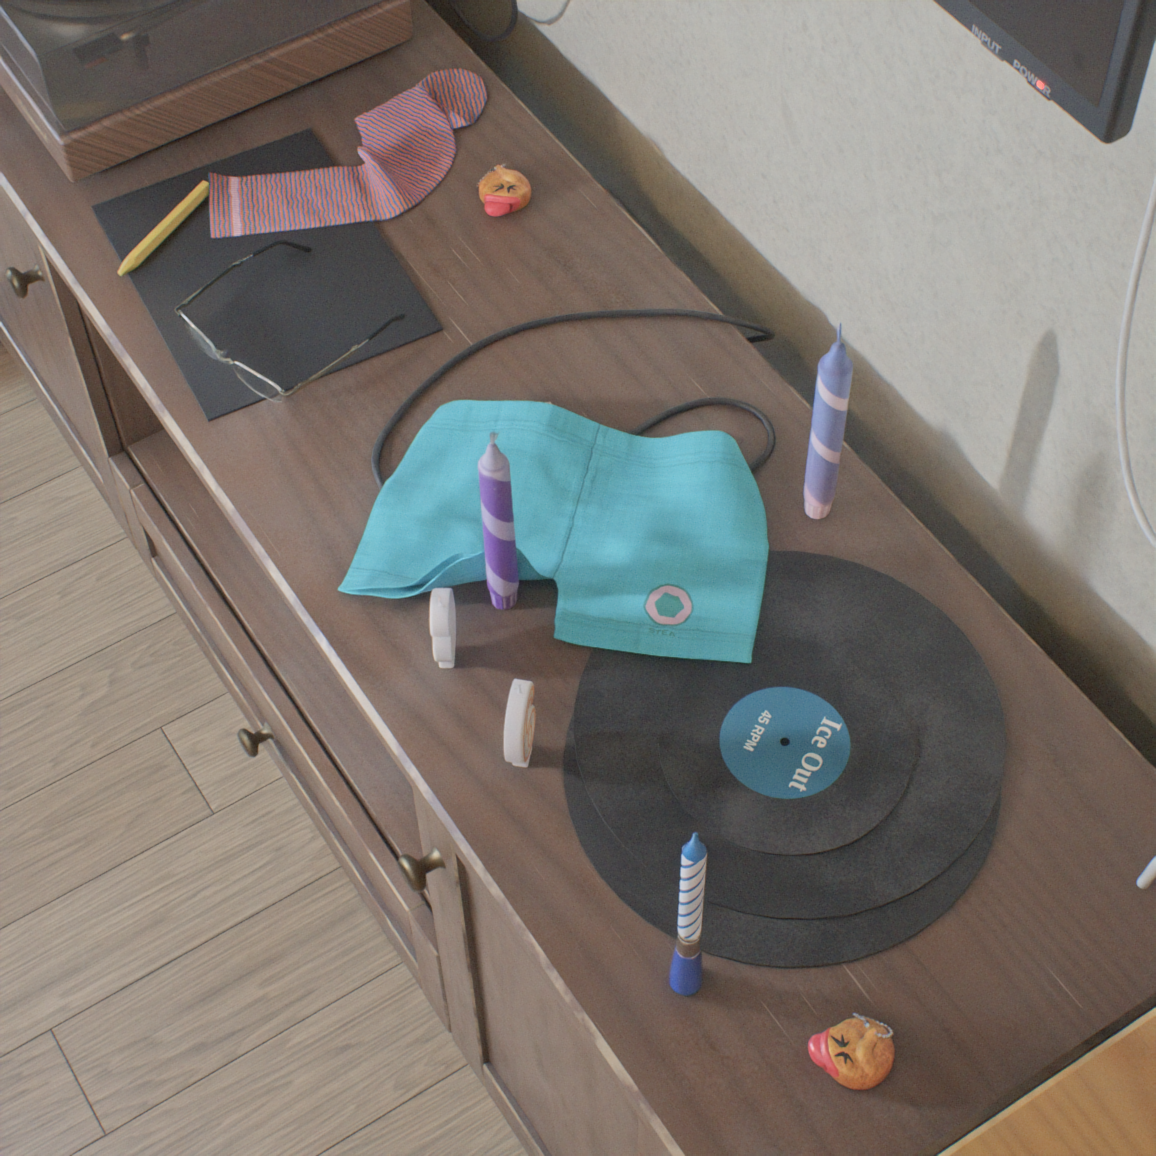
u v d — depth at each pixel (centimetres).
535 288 167.9
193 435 159.3
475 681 145.1
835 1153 124.2
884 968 131.4
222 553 197.4
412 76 183.8
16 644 222.9
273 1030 195.6
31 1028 196.2
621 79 181.2
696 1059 128.0
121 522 219.8
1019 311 143.6
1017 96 132.4
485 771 140.7
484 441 156.6
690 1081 127.1
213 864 206.3
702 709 142.6
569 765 140.6
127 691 219.0
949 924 133.1
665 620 147.1
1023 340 144.8
